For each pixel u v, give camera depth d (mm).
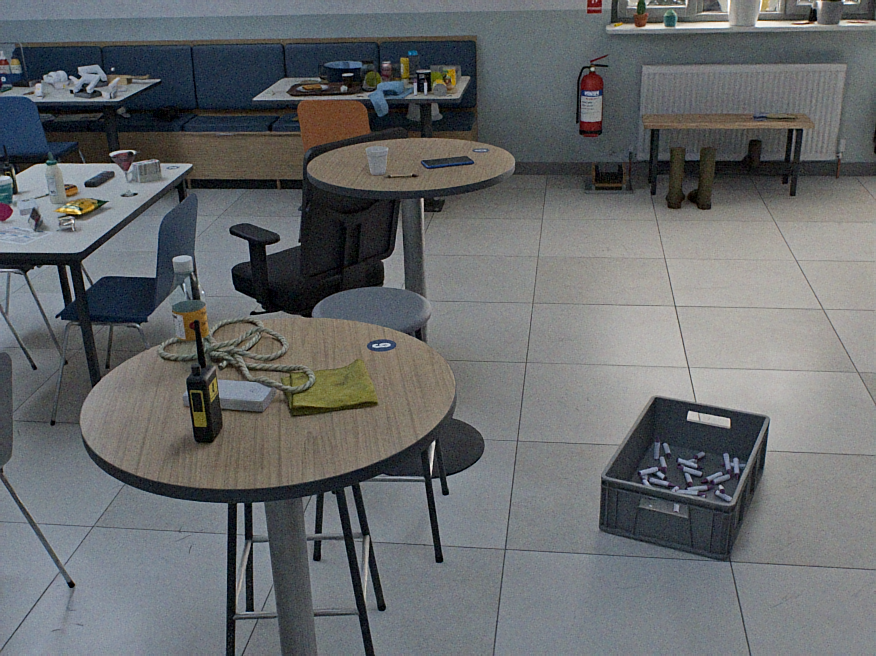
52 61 7105
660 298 4912
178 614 2901
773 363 4231
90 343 3722
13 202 4138
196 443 1672
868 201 6200
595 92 6569
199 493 1552
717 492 3330
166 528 3292
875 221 5853
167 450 1655
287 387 1792
